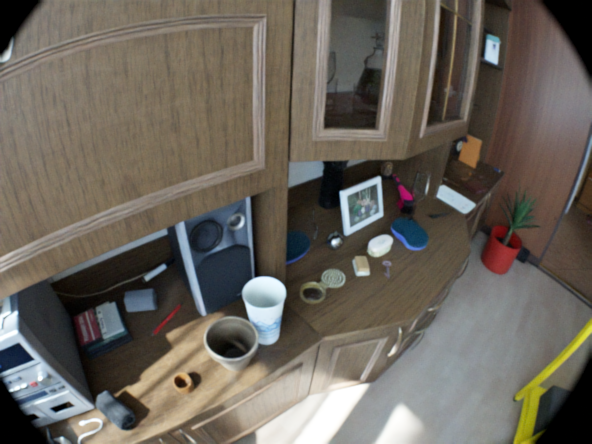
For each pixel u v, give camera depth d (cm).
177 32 31.7
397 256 94.3
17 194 26.0
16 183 25.4
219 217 61.5
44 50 20.6
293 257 86.9
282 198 62.9
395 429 86.6
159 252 86.0
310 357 72.5
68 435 36.8
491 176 154.7
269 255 71.9
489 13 121.8
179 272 80.7
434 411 90.6
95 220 36.1
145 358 59.9
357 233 104.0
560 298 130.8
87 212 35.0
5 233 26.0
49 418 36.0
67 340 51.8
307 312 75.6
